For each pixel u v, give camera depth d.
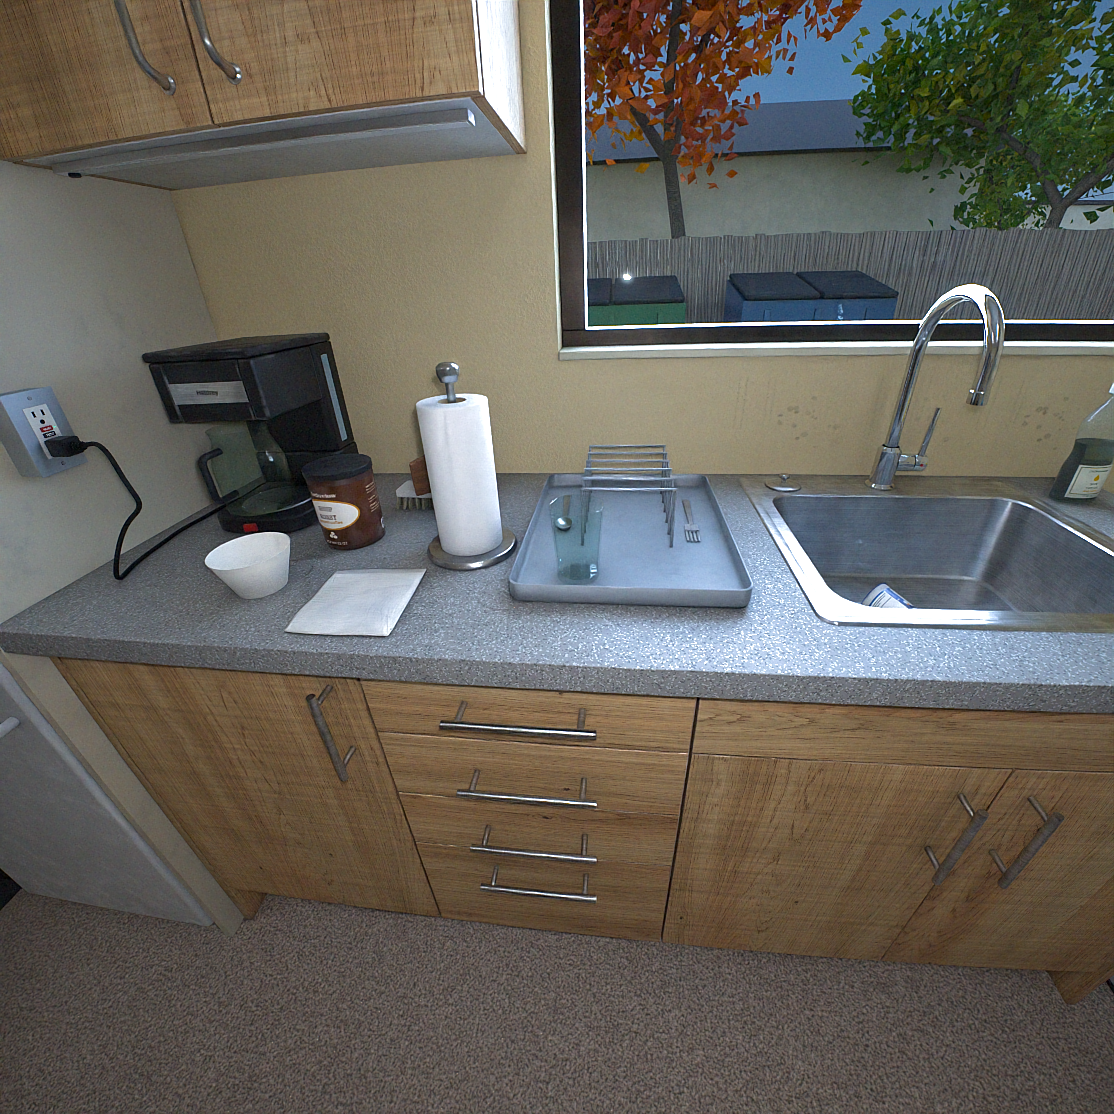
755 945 0.891
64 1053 0.892
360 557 0.776
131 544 0.843
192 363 0.731
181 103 0.568
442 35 0.514
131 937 1.077
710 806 0.696
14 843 0.976
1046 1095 0.792
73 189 0.720
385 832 0.834
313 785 0.788
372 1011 0.957
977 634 0.551
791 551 0.732
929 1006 0.919
